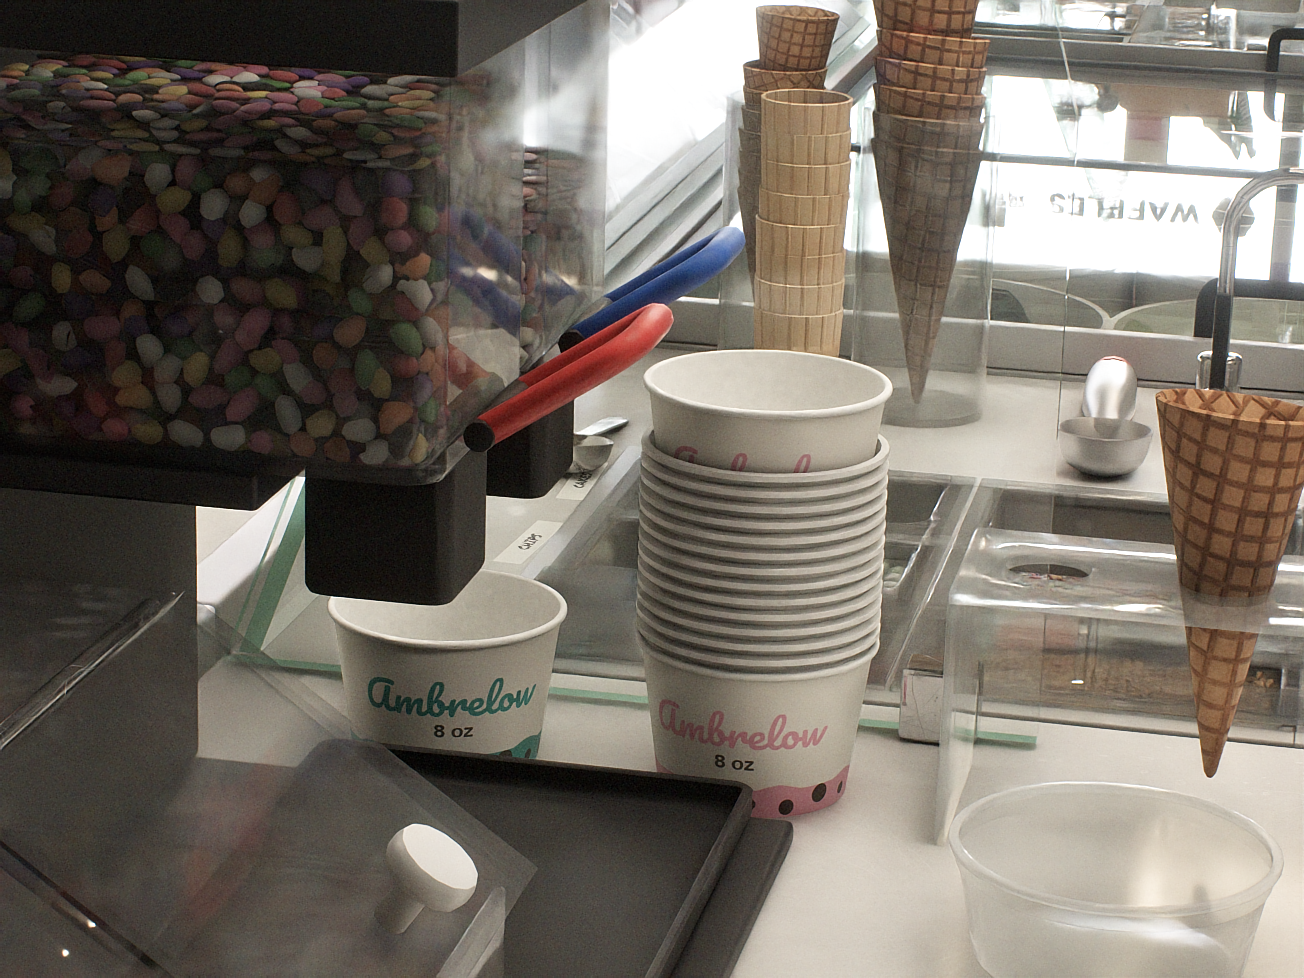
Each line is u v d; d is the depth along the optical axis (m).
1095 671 1.578
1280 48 2.978
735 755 1.268
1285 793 1.319
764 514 1.236
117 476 1.009
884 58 1.791
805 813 1.284
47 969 1.108
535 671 1.304
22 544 1.100
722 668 1.256
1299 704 1.413
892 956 1.160
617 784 1.258
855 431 1.242
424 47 0.943
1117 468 1.728
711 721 1.266
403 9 0.941
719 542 1.243
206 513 1.637
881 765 1.336
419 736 1.296
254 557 1.481
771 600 1.243
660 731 1.290
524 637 1.288
